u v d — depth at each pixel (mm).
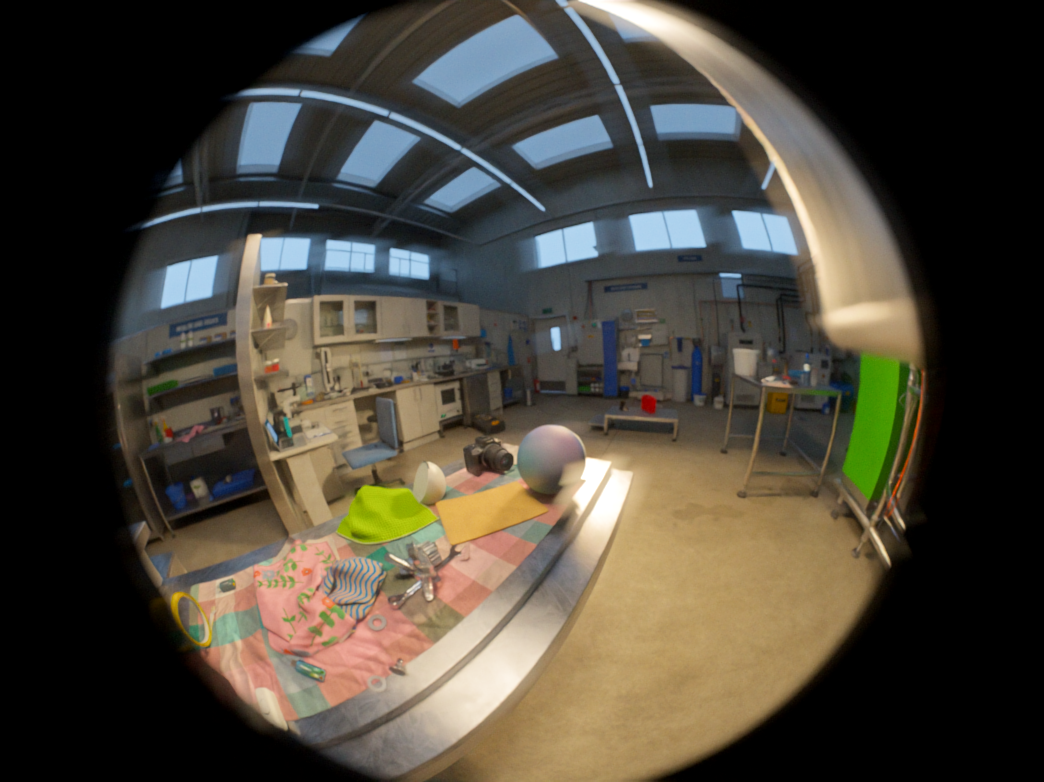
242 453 1467
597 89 1455
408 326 3250
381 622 182
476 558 334
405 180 4188
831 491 619
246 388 808
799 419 2154
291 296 4185
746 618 367
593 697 322
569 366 5794
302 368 2218
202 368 972
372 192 4107
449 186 5175
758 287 2931
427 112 2040
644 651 479
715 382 3810
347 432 2226
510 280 6673
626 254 4699
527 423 3961
